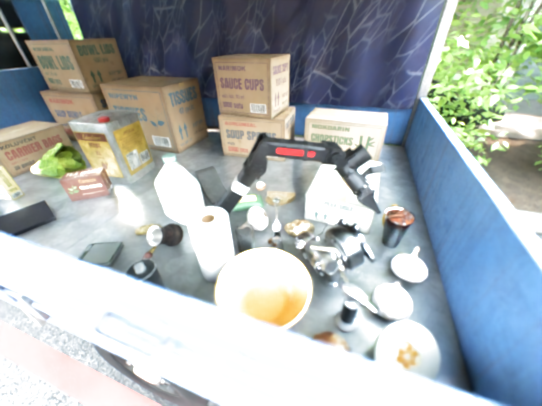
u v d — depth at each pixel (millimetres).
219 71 1299
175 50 1749
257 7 1430
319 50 1441
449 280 689
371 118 1295
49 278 455
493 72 2617
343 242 676
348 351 544
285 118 1338
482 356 498
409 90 1397
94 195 1174
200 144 1729
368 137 1261
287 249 868
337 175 1053
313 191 951
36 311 654
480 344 511
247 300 689
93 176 1125
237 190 780
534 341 386
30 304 637
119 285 390
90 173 1142
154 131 1563
